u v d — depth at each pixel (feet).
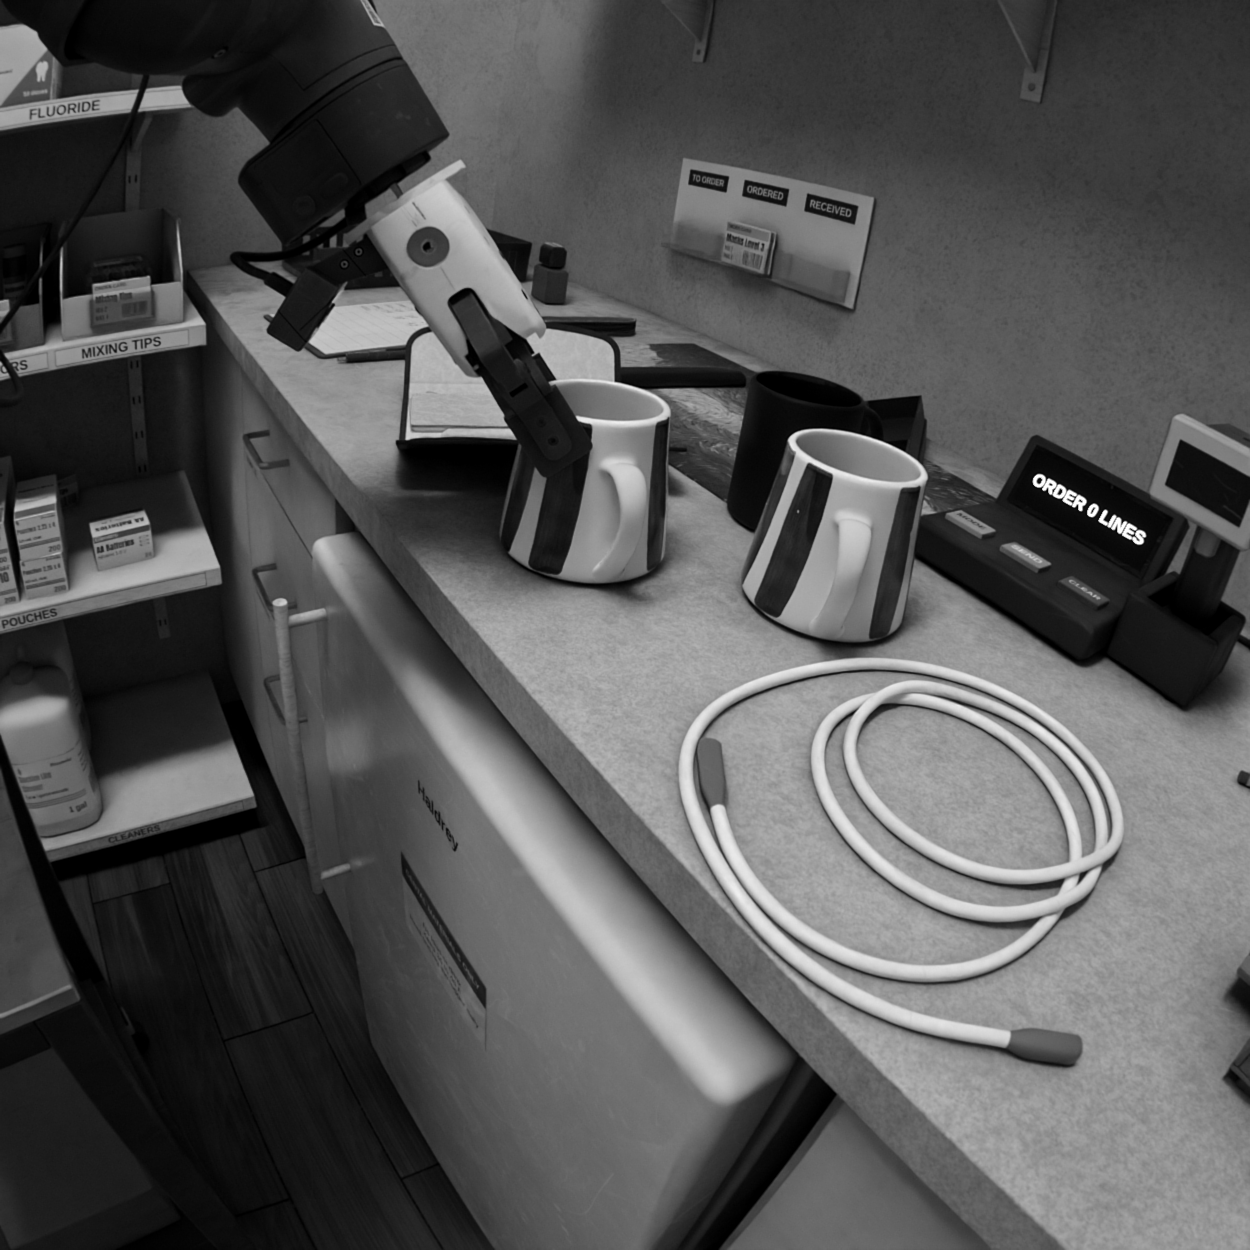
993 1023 0.869
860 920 1.000
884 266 2.781
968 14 2.169
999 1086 0.792
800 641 1.547
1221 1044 0.823
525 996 1.562
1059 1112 0.758
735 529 1.917
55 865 3.932
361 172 1.199
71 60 0.780
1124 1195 0.655
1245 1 1.414
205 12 0.763
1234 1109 0.733
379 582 2.052
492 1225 2.570
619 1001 1.224
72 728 3.715
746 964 0.983
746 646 1.508
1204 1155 0.683
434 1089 2.582
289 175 1.197
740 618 1.587
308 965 3.942
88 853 4.044
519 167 4.593
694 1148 1.151
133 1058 2.625
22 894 1.350
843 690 1.431
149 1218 1.970
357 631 1.956
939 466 2.558
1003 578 1.722
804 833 1.125
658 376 2.736
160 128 3.507
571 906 1.320
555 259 3.657
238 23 0.830
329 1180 2.967
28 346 2.741
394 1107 3.361
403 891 2.149
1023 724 1.389
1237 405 1.869
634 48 3.540
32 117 2.219
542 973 1.457
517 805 1.485
